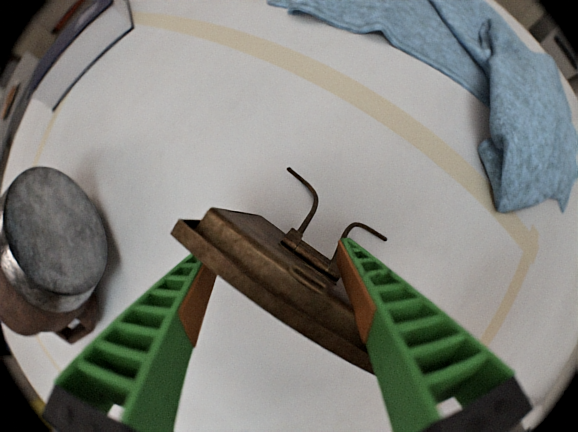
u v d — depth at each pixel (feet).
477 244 0.525
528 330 0.489
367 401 0.521
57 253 0.334
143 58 0.606
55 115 0.632
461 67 0.532
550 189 0.404
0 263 0.179
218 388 0.546
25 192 0.274
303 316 0.220
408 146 0.547
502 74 0.376
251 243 0.246
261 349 0.545
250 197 0.562
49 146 0.625
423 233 0.536
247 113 0.572
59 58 0.448
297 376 0.537
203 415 0.544
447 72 0.534
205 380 0.549
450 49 0.536
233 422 0.538
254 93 0.573
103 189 0.590
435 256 0.532
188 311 0.196
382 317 0.173
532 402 0.394
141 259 0.572
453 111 0.543
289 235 0.343
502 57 0.383
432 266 0.531
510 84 0.363
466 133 0.538
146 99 0.594
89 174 0.597
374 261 0.260
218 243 0.247
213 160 0.571
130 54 0.612
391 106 0.552
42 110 0.650
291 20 0.580
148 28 0.615
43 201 0.332
